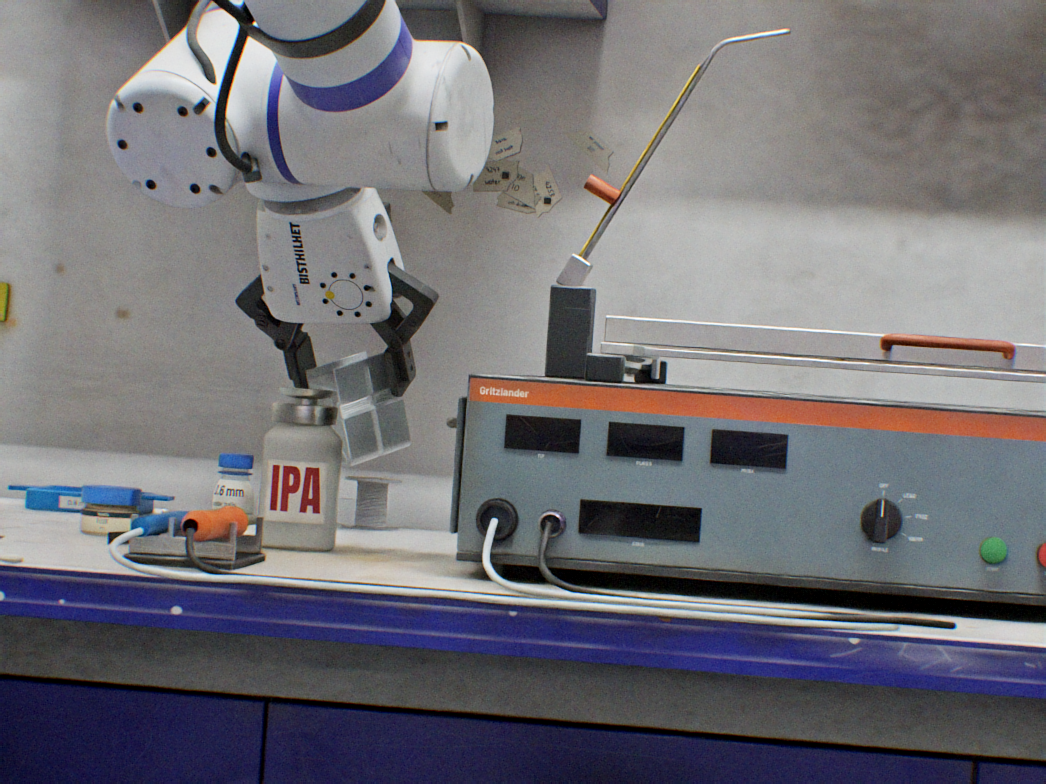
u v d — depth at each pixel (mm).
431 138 1999
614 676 1800
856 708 1784
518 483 1927
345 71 1962
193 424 2482
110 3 2489
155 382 2486
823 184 2422
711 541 1913
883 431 1900
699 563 1914
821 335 2017
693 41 2434
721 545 1912
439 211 2458
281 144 2042
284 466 2090
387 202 2350
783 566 1908
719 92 2431
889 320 2416
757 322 2429
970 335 2409
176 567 1870
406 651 1815
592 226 2444
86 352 2492
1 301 2494
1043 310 2403
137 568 1783
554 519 1924
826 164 2422
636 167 2142
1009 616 1945
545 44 2447
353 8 1928
